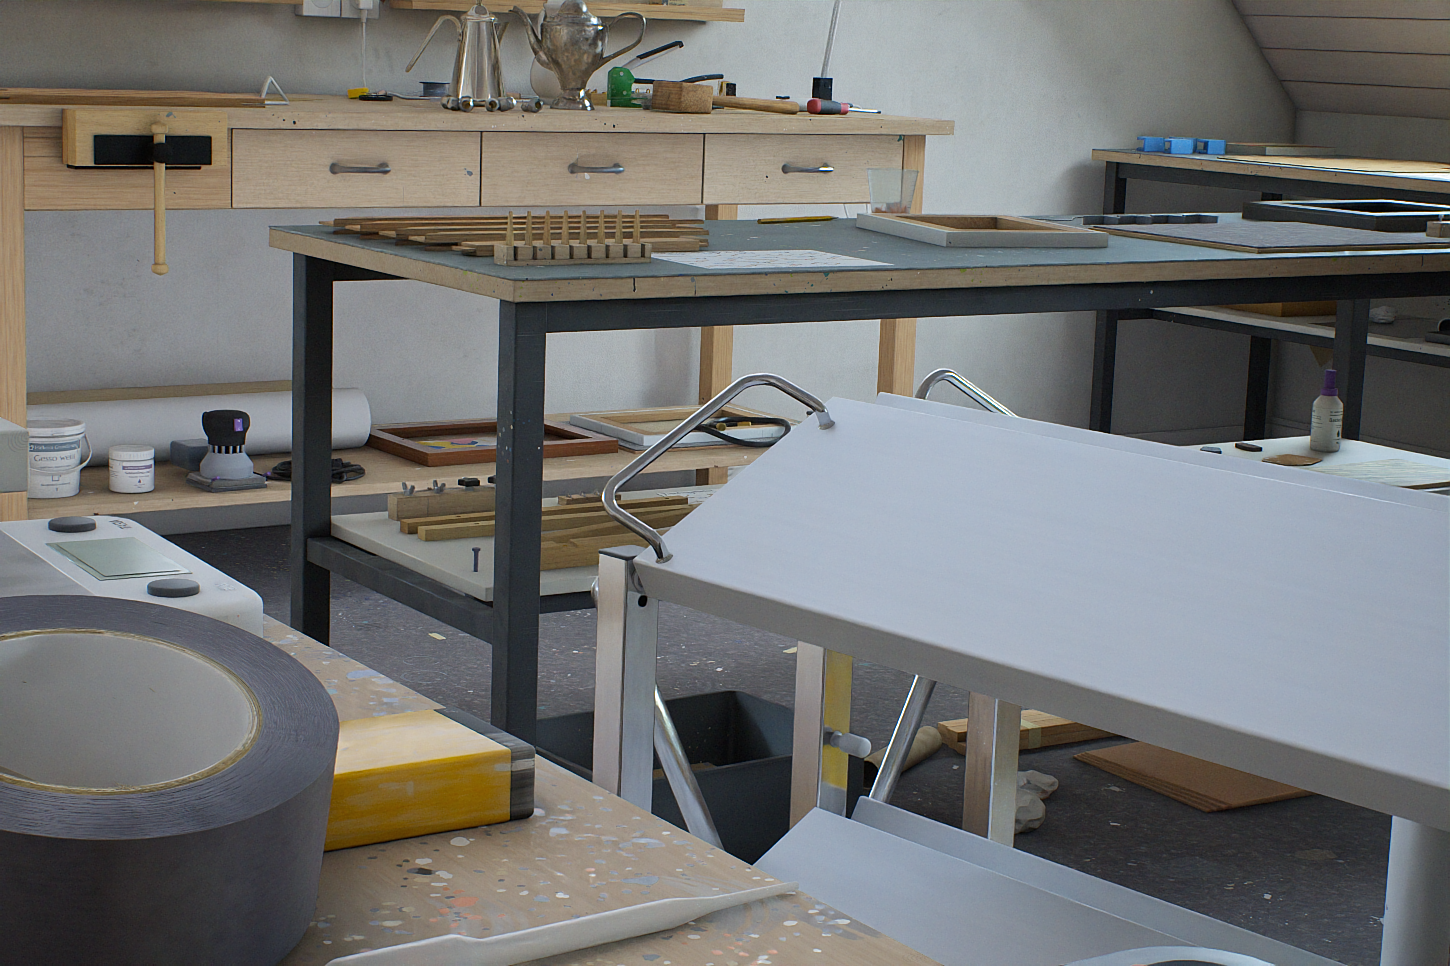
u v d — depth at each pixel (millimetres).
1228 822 3602
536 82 5167
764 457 1611
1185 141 6296
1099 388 6494
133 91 4569
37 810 575
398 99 5169
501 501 2860
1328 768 1195
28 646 649
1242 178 6042
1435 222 3846
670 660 4390
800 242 3346
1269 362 6804
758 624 1494
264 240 5276
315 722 634
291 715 635
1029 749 3929
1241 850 3480
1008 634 1357
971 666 1359
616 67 5189
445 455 4915
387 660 4318
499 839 727
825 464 1577
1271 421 6997
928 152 6194
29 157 4200
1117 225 3731
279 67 5232
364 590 4830
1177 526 1391
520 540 2855
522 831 734
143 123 4189
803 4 5920
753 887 694
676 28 5741
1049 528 1431
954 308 3155
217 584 909
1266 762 1226
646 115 4833
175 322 5199
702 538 1550
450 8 5290
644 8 5546
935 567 1436
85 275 5078
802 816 1720
